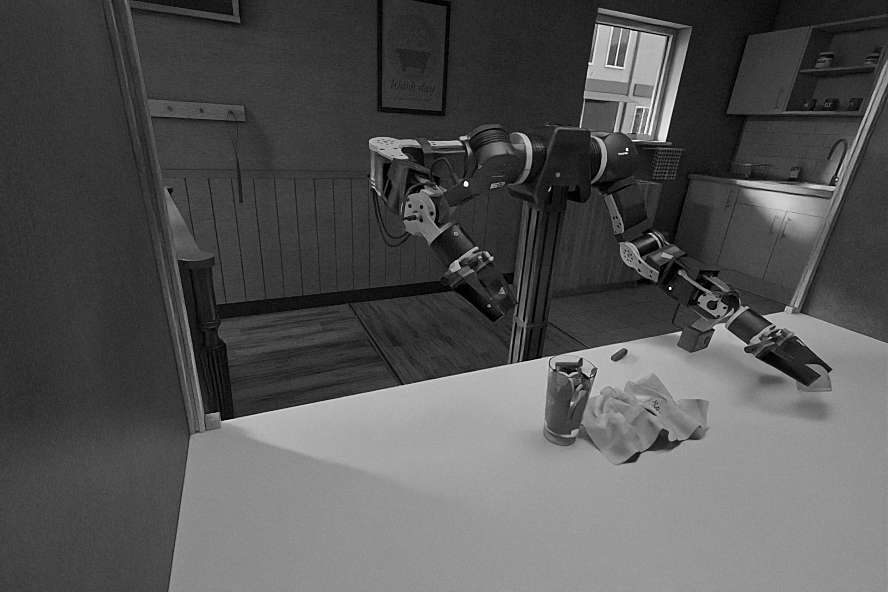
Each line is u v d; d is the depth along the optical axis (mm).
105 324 331
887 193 1025
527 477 585
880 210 1039
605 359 901
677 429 689
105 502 294
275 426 654
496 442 646
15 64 241
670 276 945
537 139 885
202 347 1075
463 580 449
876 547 517
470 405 728
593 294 3548
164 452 468
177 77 2256
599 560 479
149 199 506
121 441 338
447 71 2827
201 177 2450
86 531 261
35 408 219
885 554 509
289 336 2597
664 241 999
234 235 2629
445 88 2847
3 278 204
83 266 301
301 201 2722
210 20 2232
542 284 1021
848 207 1092
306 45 2445
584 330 2897
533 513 531
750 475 613
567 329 2897
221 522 498
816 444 685
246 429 644
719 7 3578
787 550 505
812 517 552
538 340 1093
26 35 259
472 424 682
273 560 459
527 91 3117
